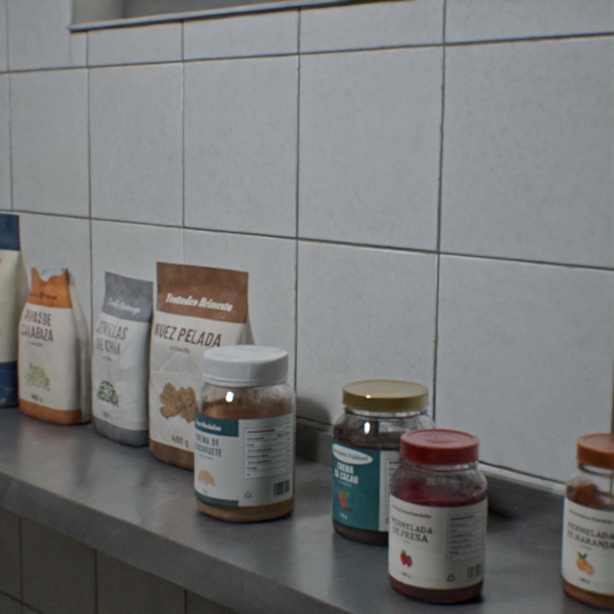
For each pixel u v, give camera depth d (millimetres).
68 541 1683
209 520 1078
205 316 1223
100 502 1128
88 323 1595
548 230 1052
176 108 1416
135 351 1314
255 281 1342
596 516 873
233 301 1206
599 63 999
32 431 1397
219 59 1353
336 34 1216
